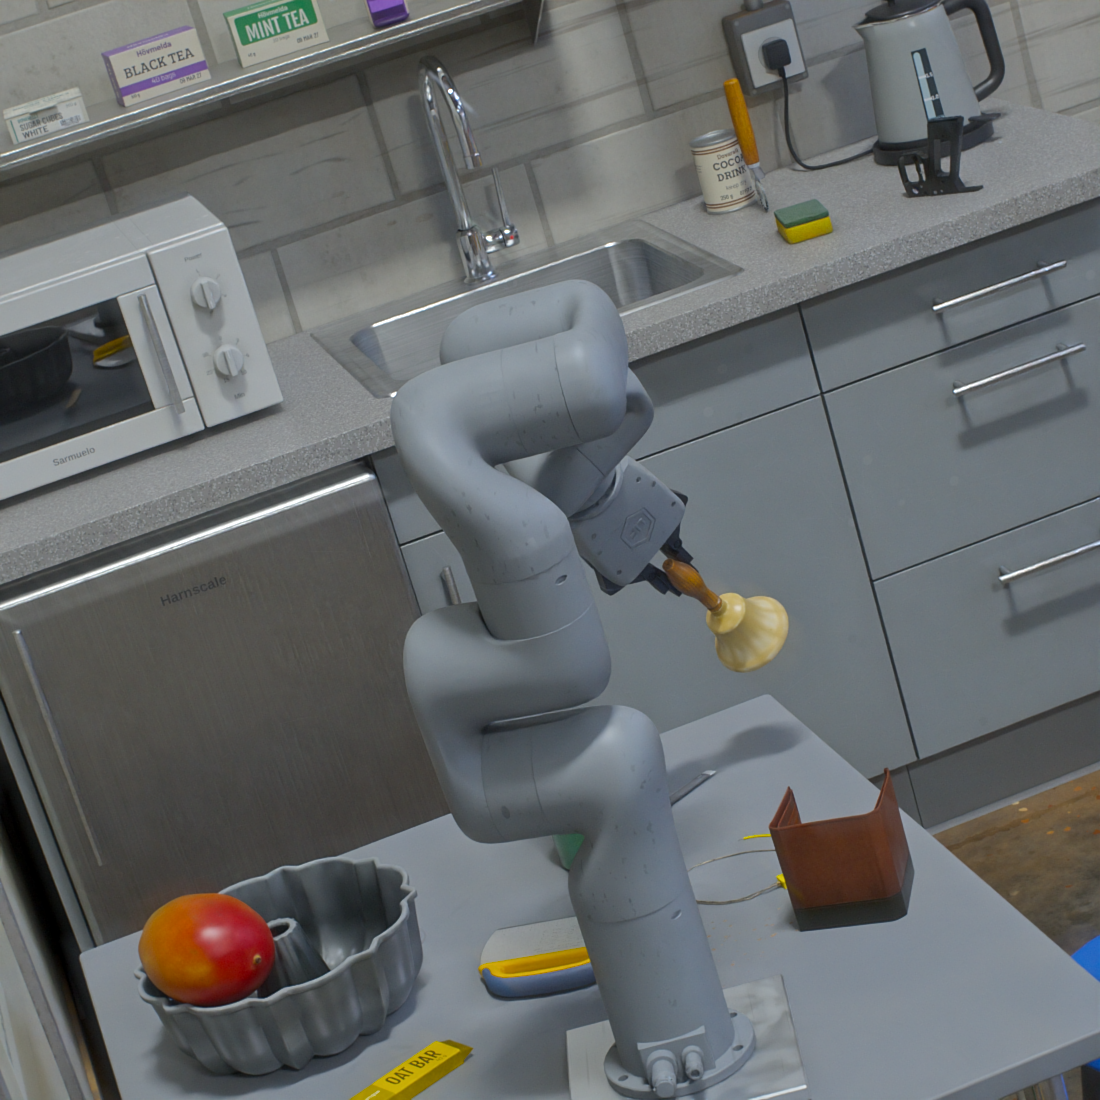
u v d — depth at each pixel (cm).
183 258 382.5
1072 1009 226.3
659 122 440.0
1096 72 457.3
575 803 221.0
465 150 405.1
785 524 398.5
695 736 296.5
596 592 393.5
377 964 250.5
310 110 425.1
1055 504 409.0
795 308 390.9
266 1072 251.9
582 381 212.3
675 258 411.8
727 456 393.6
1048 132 419.7
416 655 219.3
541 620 214.8
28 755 373.9
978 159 416.2
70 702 373.3
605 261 430.2
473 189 434.9
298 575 377.3
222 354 384.9
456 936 268.6
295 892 270.1
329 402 390.0
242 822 383.8
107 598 371.1
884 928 247.1
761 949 249.7
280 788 384.0
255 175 425.3
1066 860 405.5
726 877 264.5
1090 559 412.7
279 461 372.7
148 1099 255.3
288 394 400.2
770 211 421.7
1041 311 400.8
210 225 386.0
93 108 412.2
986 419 402.7
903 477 401.5
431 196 433.4
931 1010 232.1
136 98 404.4
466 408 213.7
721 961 249.7
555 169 437.4
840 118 447.7
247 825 384.1
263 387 389.8
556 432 214.1
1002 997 230.9
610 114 437.7
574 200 439.4
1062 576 412.2
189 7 416.8
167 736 378.0
